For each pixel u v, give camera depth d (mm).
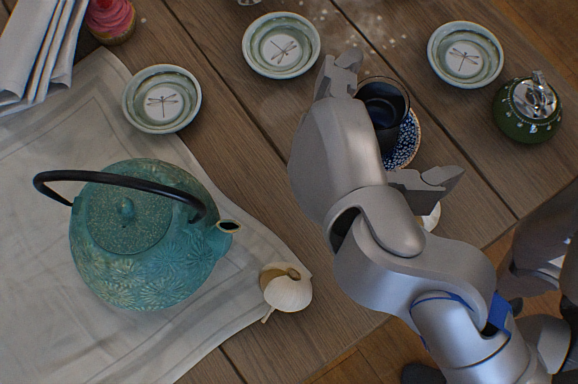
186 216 663
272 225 778
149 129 792
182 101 822
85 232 658
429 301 407
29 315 743
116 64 849
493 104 815
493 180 795
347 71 518
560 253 1055
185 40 862
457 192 790
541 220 985
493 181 795
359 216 430
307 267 762
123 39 852
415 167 801
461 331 408
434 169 510
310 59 831
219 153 808
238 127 820
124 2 833
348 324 740
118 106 830
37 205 787
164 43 861
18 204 788
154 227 656
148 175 676
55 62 766
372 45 858
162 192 584
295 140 554
